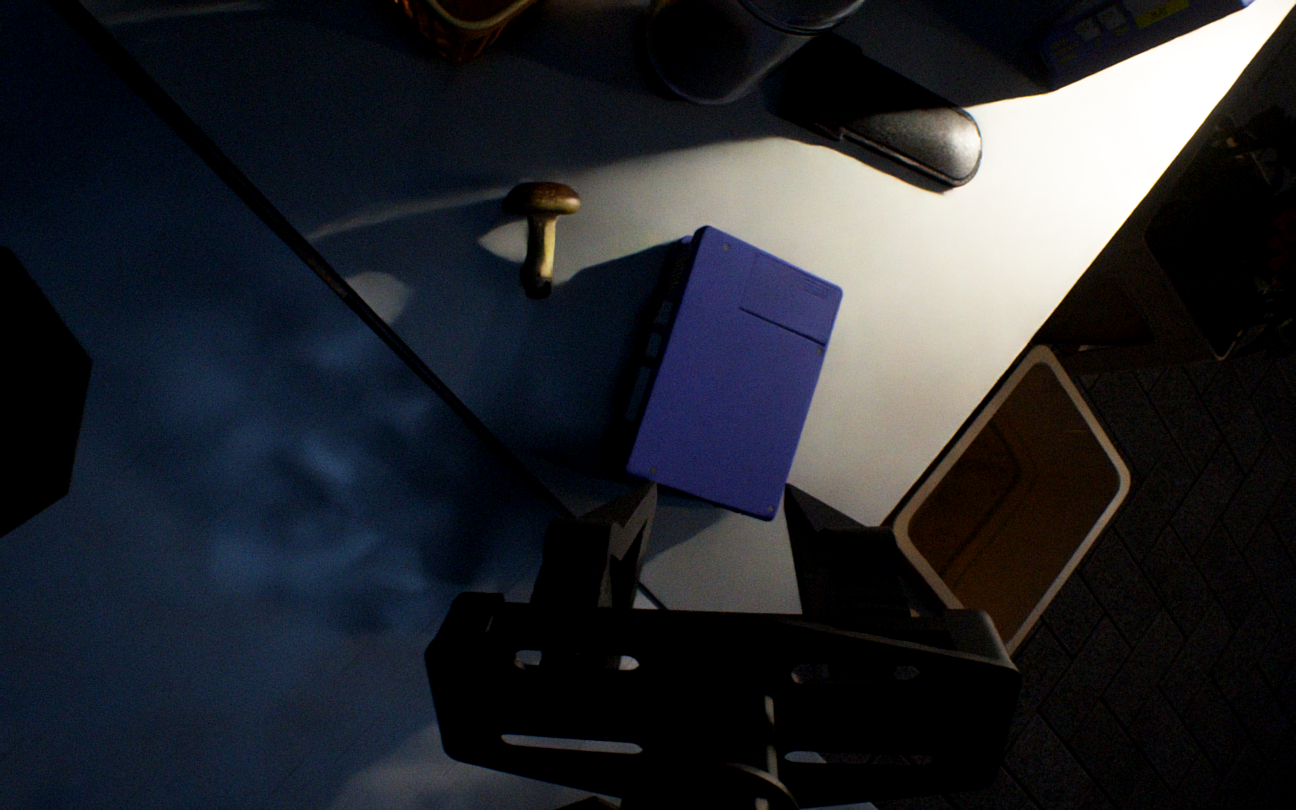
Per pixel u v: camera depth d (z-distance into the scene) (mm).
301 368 482
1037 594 719
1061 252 509
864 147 452
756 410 387
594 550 218
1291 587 1442
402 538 507
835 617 195
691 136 415
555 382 395
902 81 454
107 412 444
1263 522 1403
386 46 360
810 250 442
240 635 474
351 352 492
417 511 510
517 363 388
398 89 363
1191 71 552
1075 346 1110
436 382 379
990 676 174
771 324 388
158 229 450
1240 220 767
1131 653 1286
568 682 187
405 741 512
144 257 448
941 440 478
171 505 458
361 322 494
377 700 505
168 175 451
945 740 183
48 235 429
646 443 368
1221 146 873
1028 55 495
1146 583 1288
